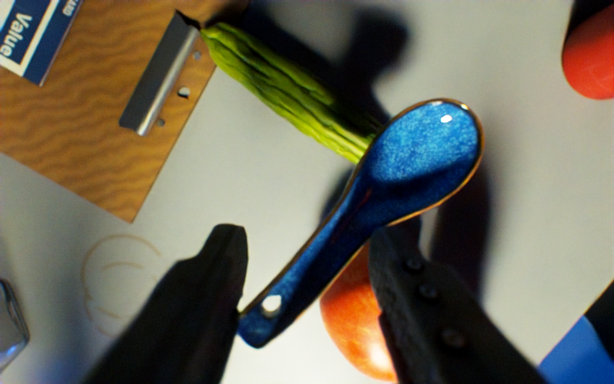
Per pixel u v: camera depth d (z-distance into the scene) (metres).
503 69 0.189
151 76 0.180
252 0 0.185
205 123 0.192
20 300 0.201
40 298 0.201
